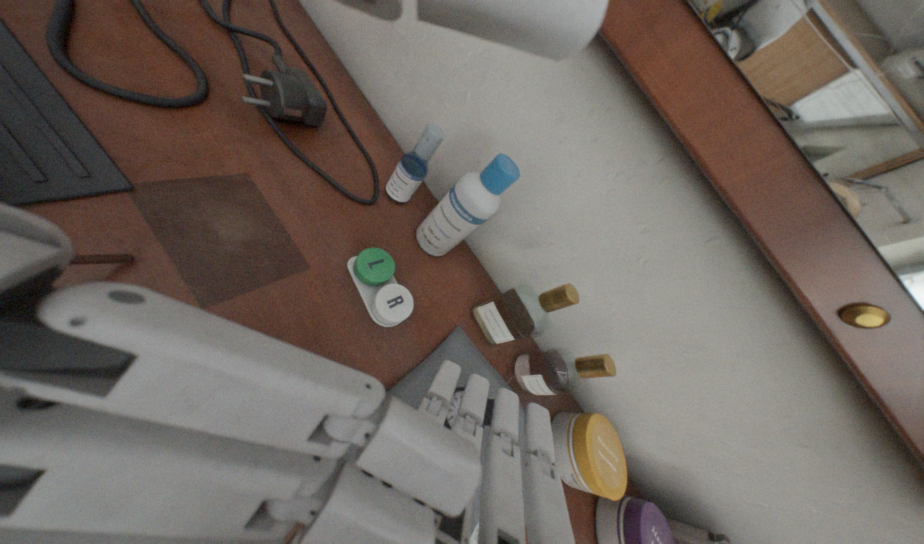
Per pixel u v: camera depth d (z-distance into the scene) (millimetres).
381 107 297
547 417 138
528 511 97
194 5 214
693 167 154
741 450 202
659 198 171
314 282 173
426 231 230
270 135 203
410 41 239
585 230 209
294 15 288
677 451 237
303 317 160
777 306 156
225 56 210
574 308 244
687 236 169
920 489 149
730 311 171
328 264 185
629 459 277
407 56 248
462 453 57
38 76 134
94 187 128
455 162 262
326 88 261
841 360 148
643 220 181
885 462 154
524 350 270
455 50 216
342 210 212
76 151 130
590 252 213
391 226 236
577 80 173
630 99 160
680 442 232
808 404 165
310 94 208
